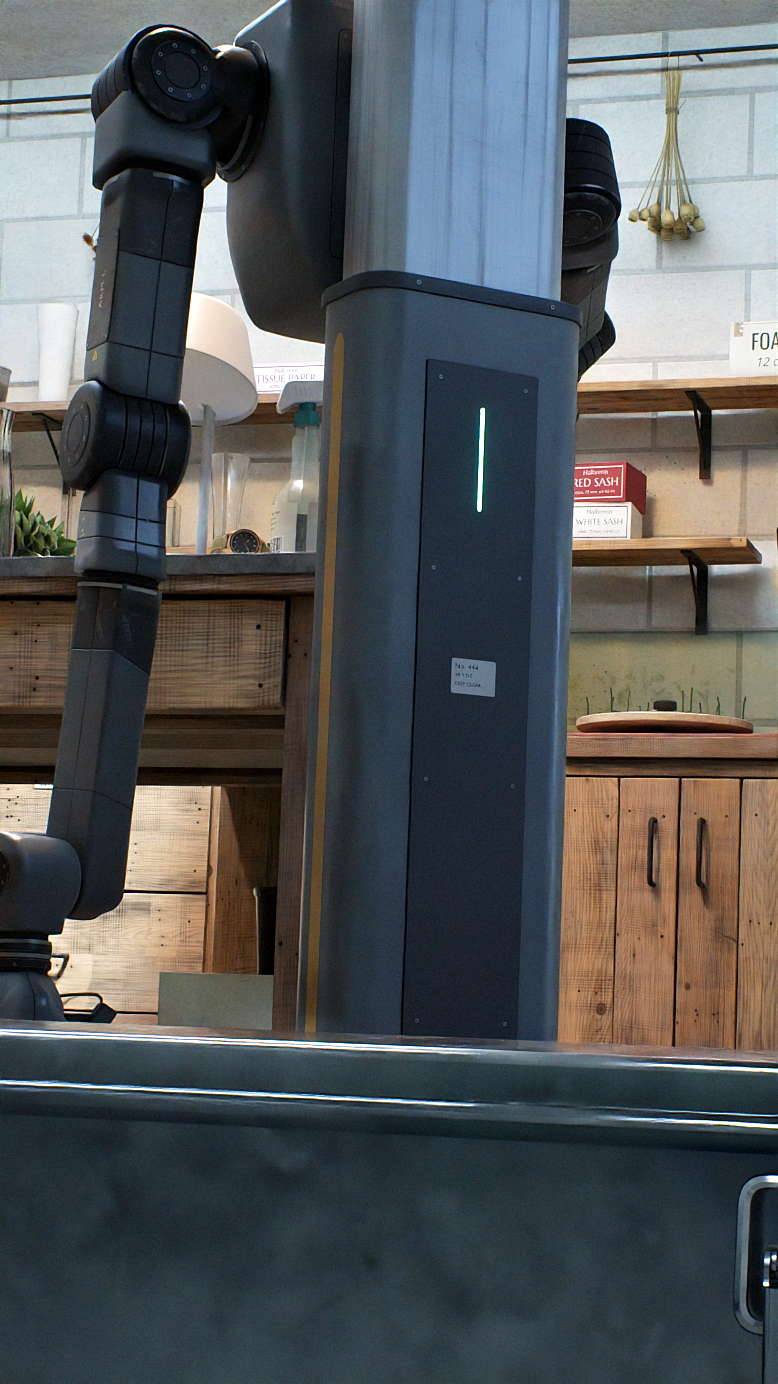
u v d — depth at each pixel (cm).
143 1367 92.4
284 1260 91.3
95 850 238.5
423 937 230.1
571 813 495.2
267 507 588.7
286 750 308.6
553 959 237.0
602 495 545.2
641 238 571.2
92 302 249.7
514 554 238.3
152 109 247.9
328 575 236.2
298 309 253.3
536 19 247.0
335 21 250.3
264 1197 91.8
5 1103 93.7
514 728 236.6
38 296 612.6
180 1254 92.5
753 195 565.1
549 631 239.6
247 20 579.2
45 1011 229.9
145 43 248.1
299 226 246.7
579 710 561.4
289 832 307.2
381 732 230.4
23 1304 94.1
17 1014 228.8
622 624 561.0
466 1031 231.3
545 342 242.3
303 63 248.3
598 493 545.6
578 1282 87.9
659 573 560.2
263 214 251.2
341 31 250.3
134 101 247.1
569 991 490.8
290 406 327.1
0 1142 95.2
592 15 568.7
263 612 310.8
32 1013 229.3
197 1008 319.2
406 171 238.7
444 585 234.4
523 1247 88.7
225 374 331.8
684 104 572.4
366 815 229.3
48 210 614.8
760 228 563.7
